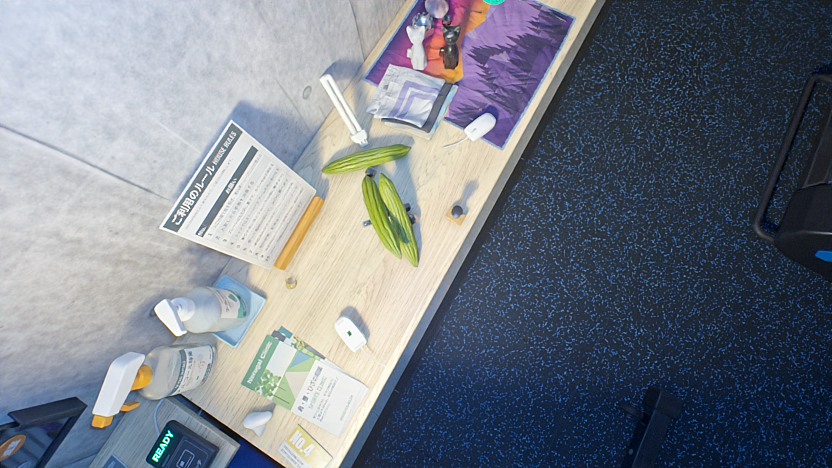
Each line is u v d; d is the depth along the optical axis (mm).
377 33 904
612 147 1578
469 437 1341
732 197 1512
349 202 827
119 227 519
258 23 561
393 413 1367
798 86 1615
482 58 899
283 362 750
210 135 586
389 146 821
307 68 724
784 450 1299
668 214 1504
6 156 363
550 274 1465
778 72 1634
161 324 709
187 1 448
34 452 551
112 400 534
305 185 772
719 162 1548
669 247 1474
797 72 1631
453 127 861
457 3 938
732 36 1682
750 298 1420
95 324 565
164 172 541
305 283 789
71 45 366
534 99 871
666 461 1303
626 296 1436
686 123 1593
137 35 416
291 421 728
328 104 862
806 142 1556
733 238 1474
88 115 412
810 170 1291
